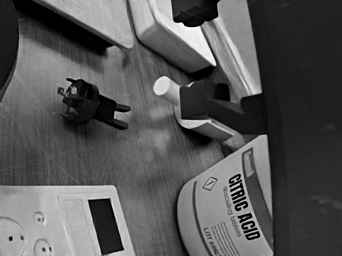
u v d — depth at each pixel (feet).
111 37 0.922
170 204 0.894
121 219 0.634
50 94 0.703
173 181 0.971
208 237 0.766
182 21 0.439
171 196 0.919
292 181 0.252
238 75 1.483
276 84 0.267
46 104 0.677
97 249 0.533
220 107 0.354
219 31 1.636
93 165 0.714
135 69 1.132
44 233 0.464
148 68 1.230
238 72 1.487
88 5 0.900
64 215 0.513
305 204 0.241
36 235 0.449
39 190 0.500
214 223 0.757
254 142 0.822
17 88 0.621
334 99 0.224
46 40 0.779
